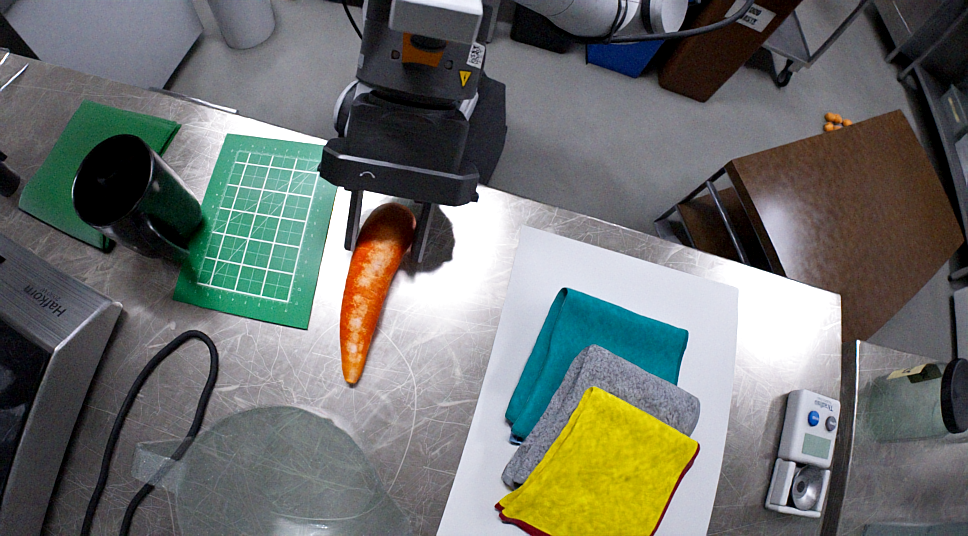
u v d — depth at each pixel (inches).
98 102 18.29
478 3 6.60
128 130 17.32
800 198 36.76
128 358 13.39
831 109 65.19
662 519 10.68
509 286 14.92
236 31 62.30
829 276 32.91
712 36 51.98
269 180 16.47
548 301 14.68
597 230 15.92
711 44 53.20
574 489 11.00
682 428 11.56
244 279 14.75
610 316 13.37
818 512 9.75
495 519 11.50
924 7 58.04
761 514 10.84
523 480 11.26
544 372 12.68
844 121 62.81
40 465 10.10
